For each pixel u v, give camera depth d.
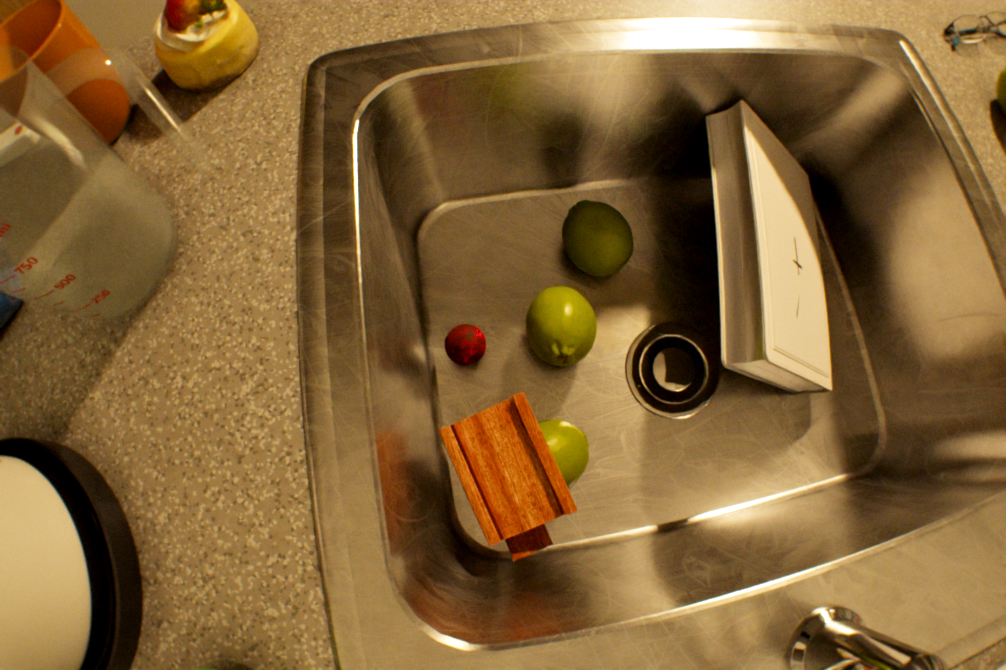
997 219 0.297
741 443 0.423
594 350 0.447
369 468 0.253
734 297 0.354
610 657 0.225
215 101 0.325
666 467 0.418
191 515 0.246
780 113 0.412
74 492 0.229
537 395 0.436
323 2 0.353
